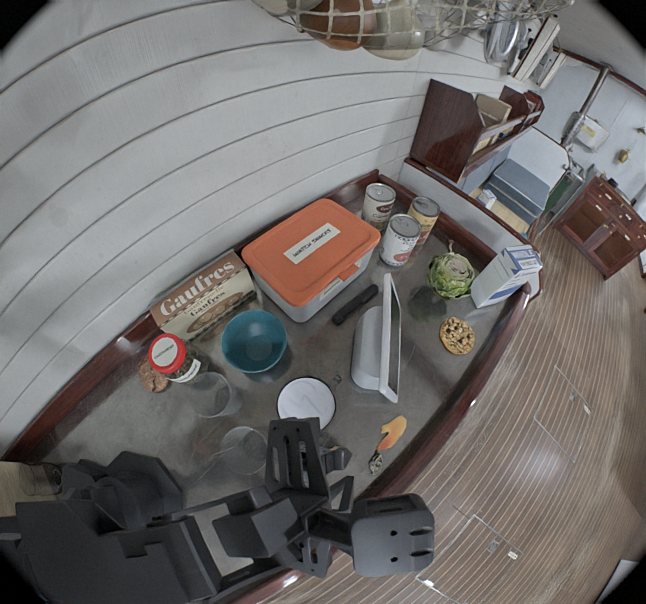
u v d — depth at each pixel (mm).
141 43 133
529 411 1210
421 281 567
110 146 201
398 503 114
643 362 1309
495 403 1250
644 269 1913
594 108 1102
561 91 1278
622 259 1501
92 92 137
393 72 413
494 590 633
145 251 351
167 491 324
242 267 443
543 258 1855
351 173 616
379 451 393
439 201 754
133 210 288
